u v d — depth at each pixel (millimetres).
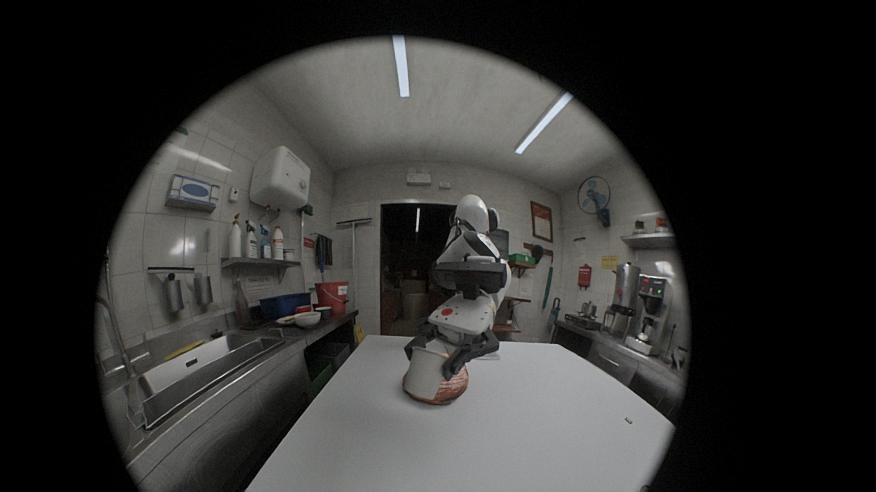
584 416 235
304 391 509
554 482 127
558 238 1141
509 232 1292
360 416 375
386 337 971
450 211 2540
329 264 1558
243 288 675
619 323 527
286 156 429
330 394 452
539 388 421
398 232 4814
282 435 864
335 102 338
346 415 375
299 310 820
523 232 1250
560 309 1374
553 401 342
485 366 614
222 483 124
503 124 387
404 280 6365
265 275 832
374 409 403
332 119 506
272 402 349
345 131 675
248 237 558
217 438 160
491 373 557
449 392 395
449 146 849
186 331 341
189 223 240
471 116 421
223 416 190
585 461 123
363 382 524
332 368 939
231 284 585
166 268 183
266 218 703
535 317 1559
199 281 353
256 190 468
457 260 307
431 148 923
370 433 324
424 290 6392
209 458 124
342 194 1392
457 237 317
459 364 178
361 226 1521
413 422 359
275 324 693
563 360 590
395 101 384
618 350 378
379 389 490
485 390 461
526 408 348
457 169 1120
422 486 201
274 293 948
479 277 204
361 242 1587
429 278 5628
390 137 802
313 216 1206
